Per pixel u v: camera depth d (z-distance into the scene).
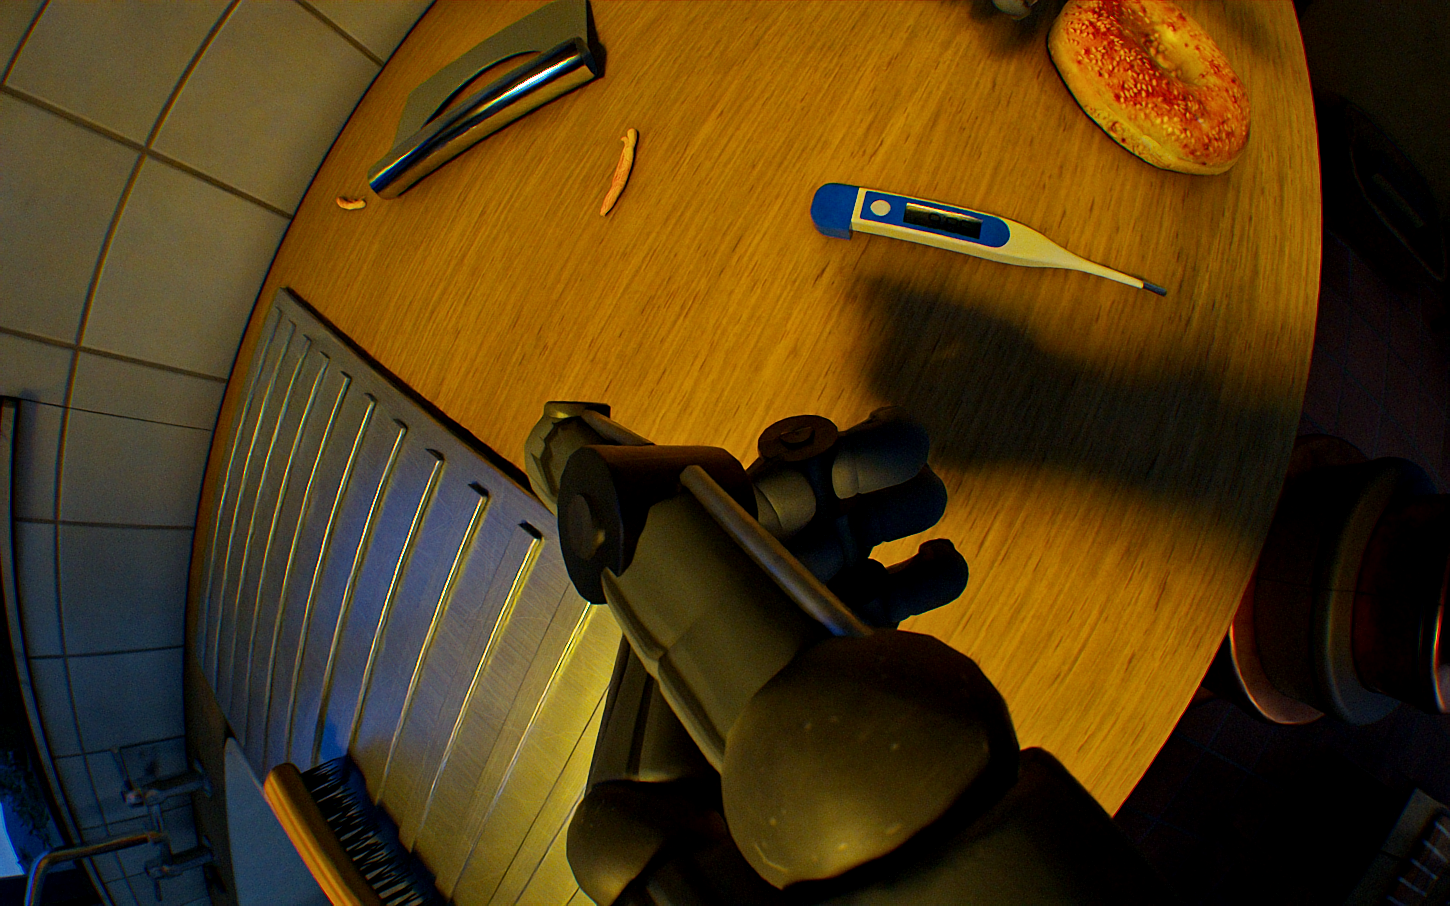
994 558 0.155
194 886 0.341
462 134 0.231
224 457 0.300
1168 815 0.724
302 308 0.278
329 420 0.244
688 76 0.211
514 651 0.196
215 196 0.243
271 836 0.364
